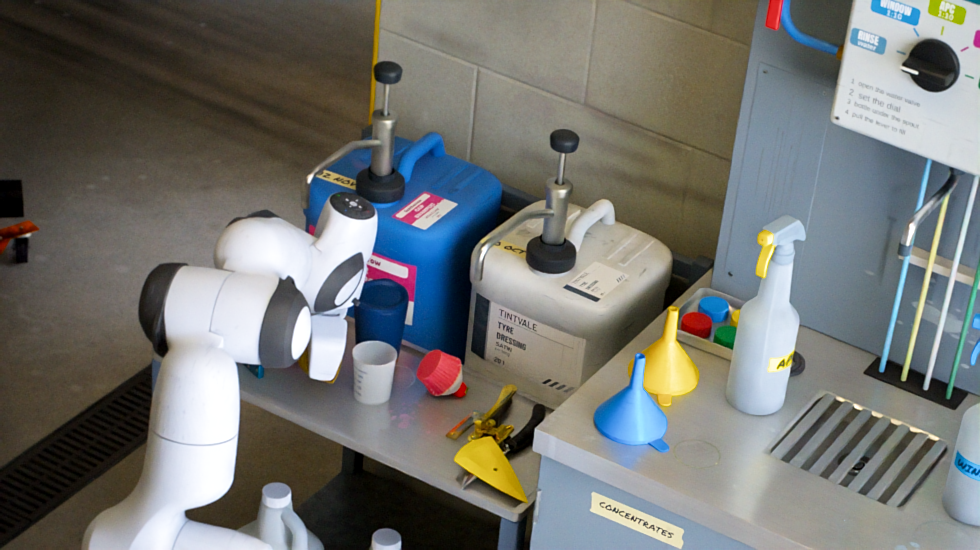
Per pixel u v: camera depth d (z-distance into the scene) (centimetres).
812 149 335.7
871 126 315.6
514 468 346.9
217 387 285.7
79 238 510.8
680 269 373.1
